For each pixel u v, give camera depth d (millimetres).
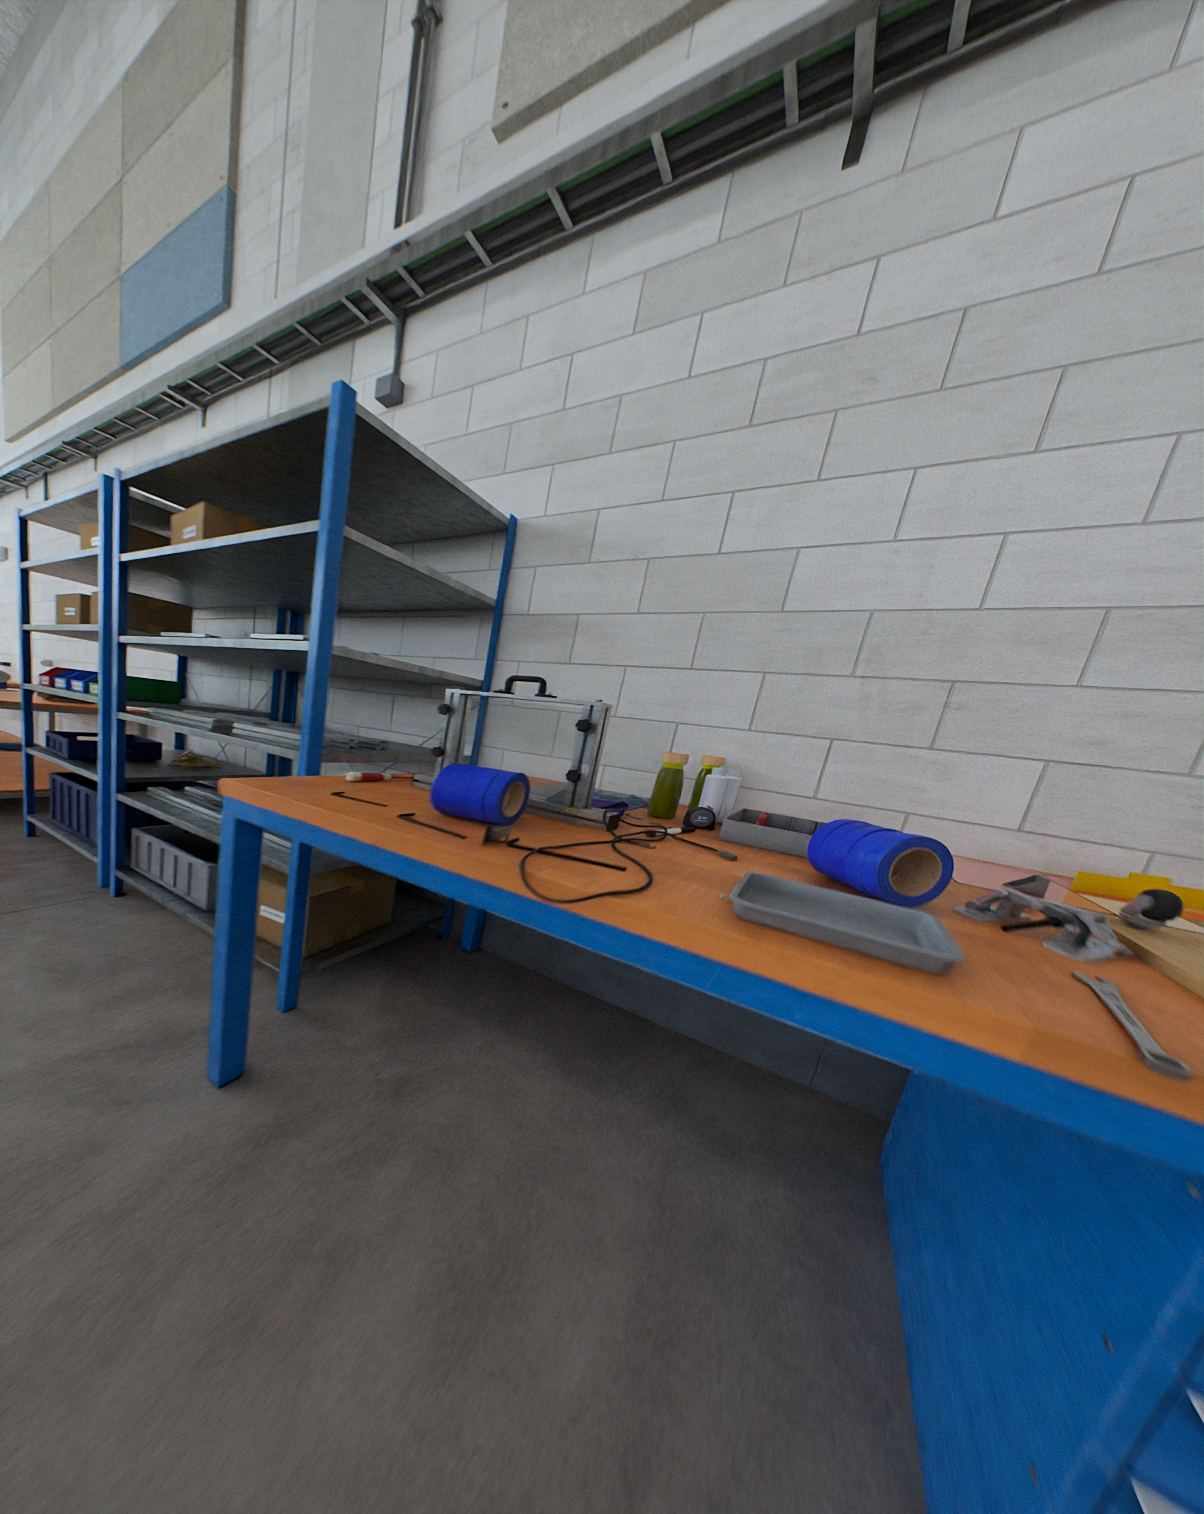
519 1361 590
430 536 1561
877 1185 901
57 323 2952
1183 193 765
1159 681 816
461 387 1502
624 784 1325
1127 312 803
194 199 2103
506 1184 813
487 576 1506
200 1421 510
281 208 1869
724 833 821
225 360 1926
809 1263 746
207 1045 1044
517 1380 572
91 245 2640
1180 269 772
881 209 955
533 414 1381
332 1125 885
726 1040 1236
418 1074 1035
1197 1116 281
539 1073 1083
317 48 1702
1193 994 403
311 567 1263
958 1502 464
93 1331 569
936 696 968
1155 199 779
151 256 2324
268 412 2009
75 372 2873
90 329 2725
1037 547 879
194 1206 719
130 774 1778
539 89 1260
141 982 1231
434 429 1569
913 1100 872
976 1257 552
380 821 657
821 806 1087
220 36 1924
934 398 936
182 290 2207
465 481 1521
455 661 1598
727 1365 610
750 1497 505
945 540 943
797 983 386
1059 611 871
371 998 1283
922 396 944
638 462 1238
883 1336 662
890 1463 542
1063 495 857
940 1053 345
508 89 1305
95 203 2578
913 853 576
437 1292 650
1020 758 912
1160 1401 333
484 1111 959
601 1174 854
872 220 963
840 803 1067
